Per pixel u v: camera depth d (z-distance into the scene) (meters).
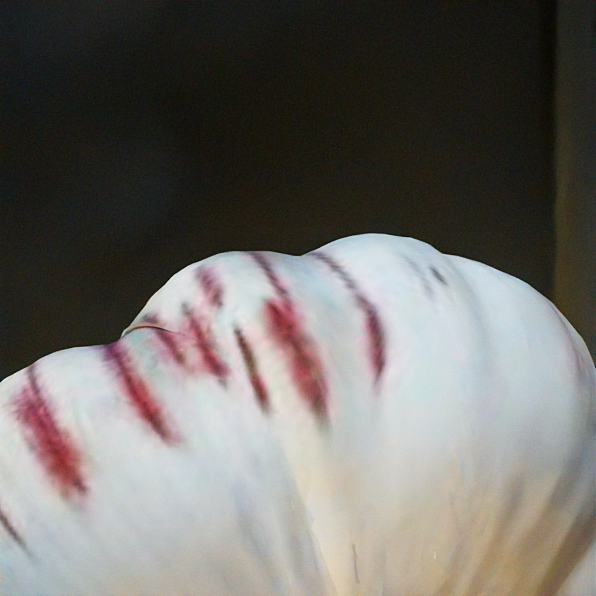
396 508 0.079
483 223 0.146
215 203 0.145
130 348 0.085
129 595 0.075
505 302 0.086
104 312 0.149
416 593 0.080
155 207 0.144
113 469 0.077
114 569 0.075
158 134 0.141
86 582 0.075
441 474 0.079
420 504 0.079
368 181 0.145
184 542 0.076
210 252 0.147
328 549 0.079
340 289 0.085
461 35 0.137
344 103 0.141
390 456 0.079
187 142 0.141
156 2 0.135
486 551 0.080
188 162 0.142
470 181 0.144
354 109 0.141
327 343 0.081
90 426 0.079
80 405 0.081
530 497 0.081
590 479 0.084
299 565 0.079
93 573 0.075
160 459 0.078
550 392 0.083
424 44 0.138
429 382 0.080
